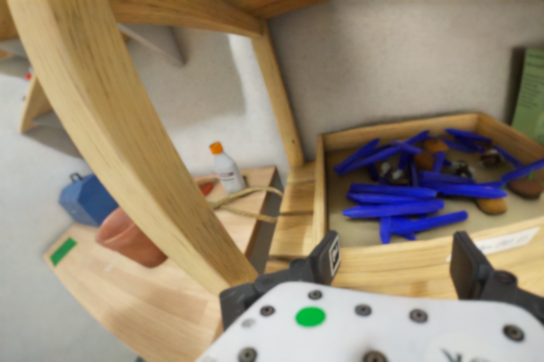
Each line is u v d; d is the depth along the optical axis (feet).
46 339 1.236
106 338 2.068
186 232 0.313
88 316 1.952
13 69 1.300
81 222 1.978
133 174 0.233
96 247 1.442
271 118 1.539
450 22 0.797
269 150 1.726
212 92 1.504
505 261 0.415
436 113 1.173
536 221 0.305
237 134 1.699
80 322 1.796
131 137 0.233
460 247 0.230
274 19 1.090
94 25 0.166
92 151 0.226
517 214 0.451
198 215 0.350
